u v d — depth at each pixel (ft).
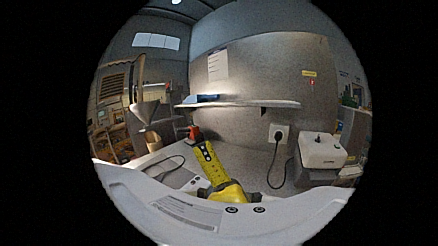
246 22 8.748
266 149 1.430
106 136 1.836
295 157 0.970
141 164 0.948
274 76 1.107
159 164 1.084
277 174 0.915
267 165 1.121
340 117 1.016
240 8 7.745
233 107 1.599
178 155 1.391
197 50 15.467
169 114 3.308
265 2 4.994
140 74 5.968
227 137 1.834
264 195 0.241
